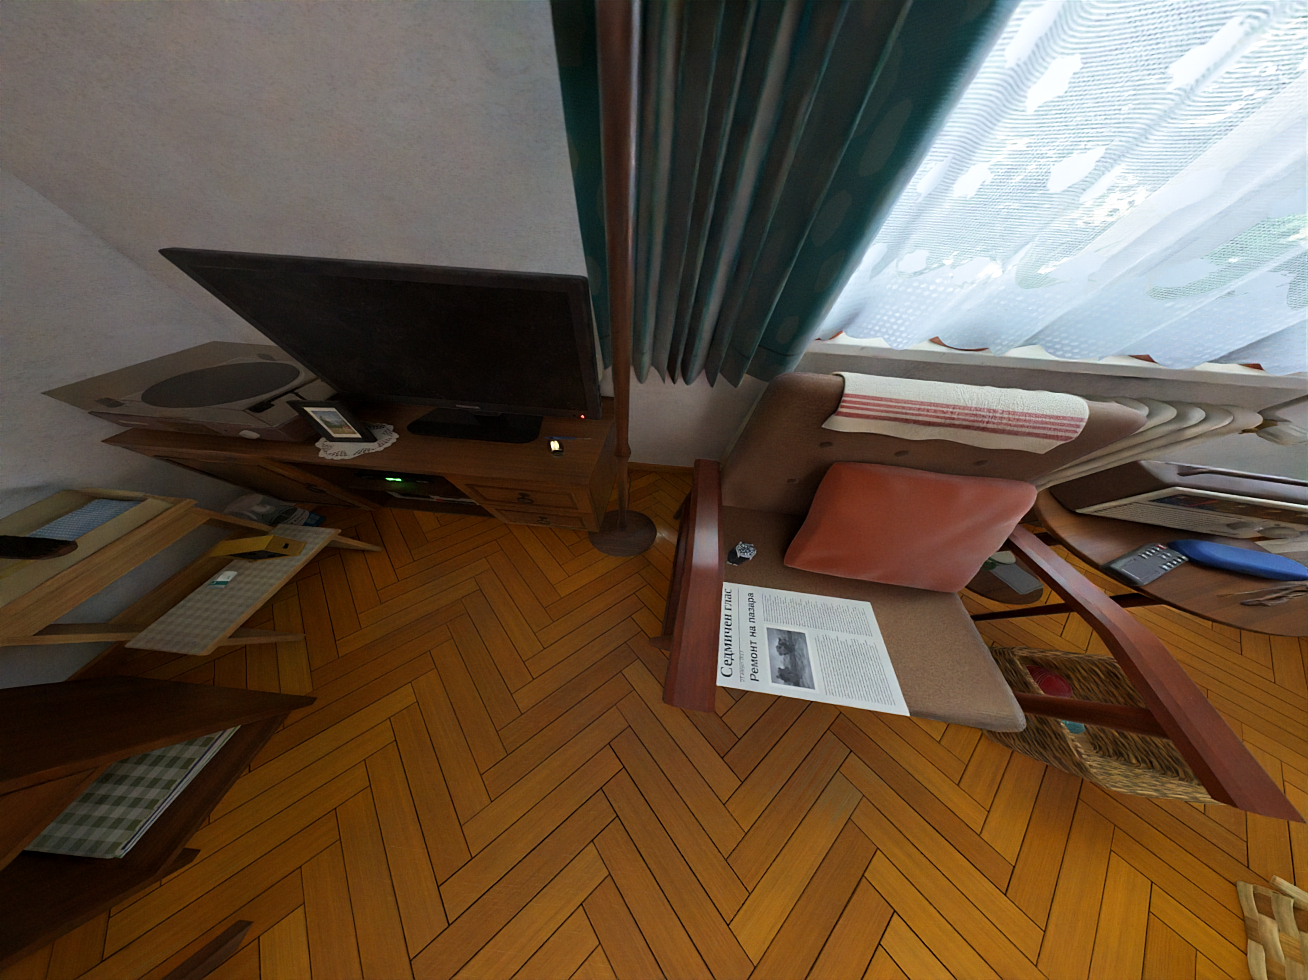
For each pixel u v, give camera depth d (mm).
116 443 649
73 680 658
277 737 653
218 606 664
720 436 1060
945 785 644
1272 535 526
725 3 236
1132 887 557
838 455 539
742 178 285
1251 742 721
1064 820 615
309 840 555
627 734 682
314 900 509
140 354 691
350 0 341
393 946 482
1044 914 531
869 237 335
